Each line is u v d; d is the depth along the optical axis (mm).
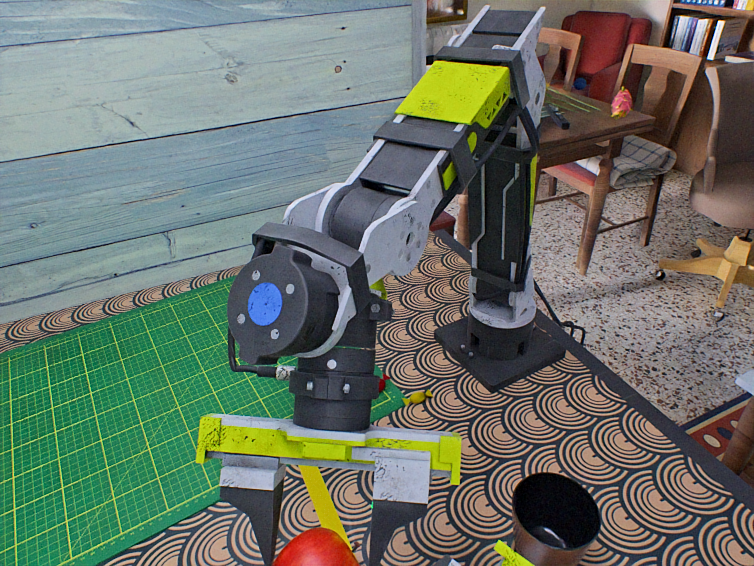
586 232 2359
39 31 714
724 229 2784
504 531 549
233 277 980
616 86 2566
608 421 664
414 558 529
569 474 602
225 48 817
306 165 971
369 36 898
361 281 324
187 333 845
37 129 770
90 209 857
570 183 2434
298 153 953
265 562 360
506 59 425
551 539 533
